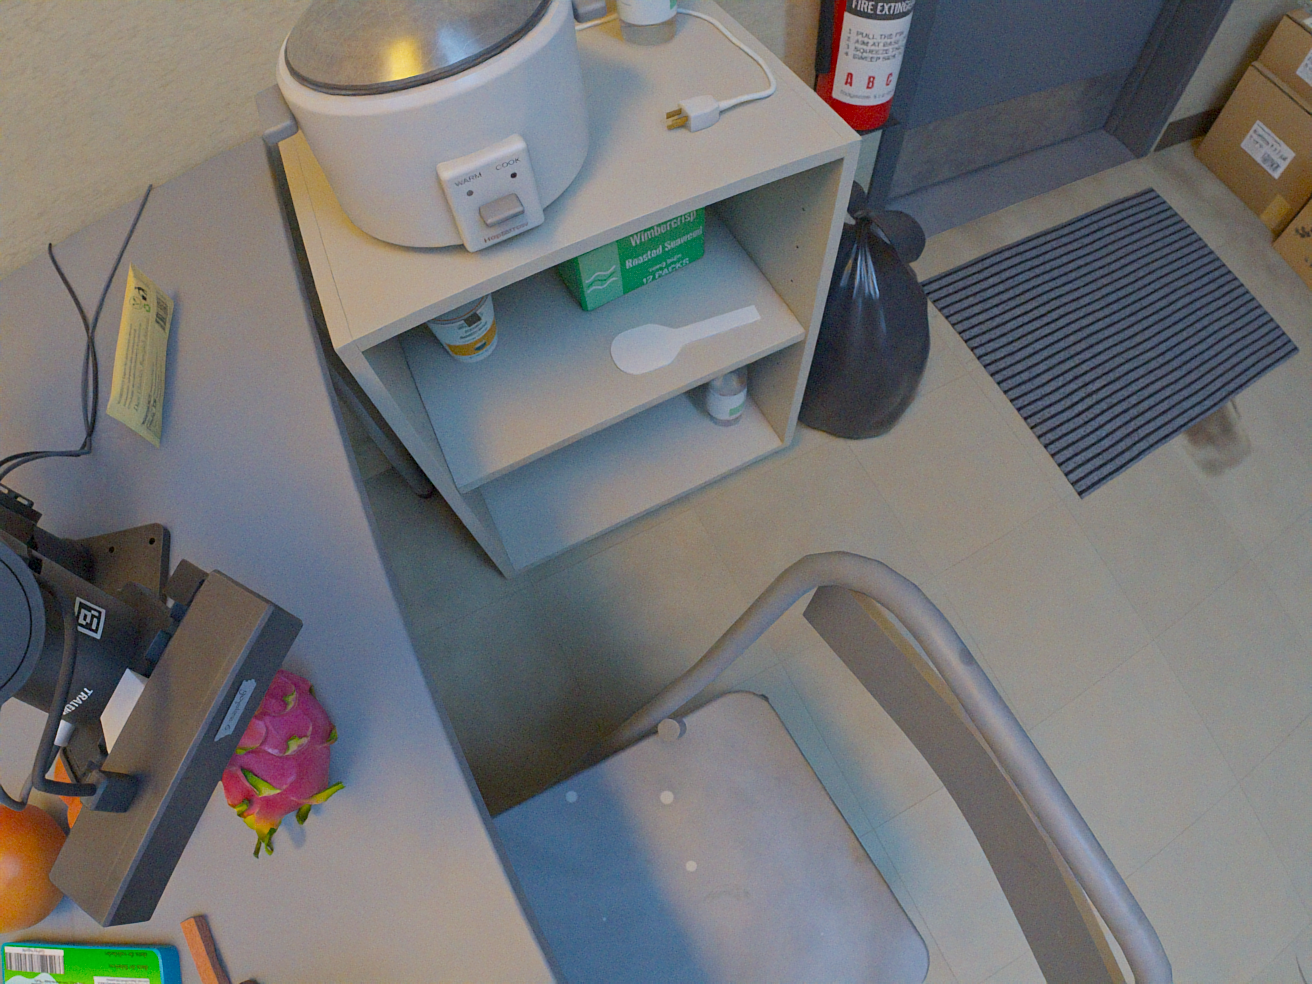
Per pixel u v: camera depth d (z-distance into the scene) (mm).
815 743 1106
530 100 505
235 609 222
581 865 647
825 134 654
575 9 533
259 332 570
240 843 405
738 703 704
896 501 1263
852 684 1140
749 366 1207
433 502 1313
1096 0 1208
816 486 1284
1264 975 866
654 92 691
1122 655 1120
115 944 373
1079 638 1139
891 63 857
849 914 613
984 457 1288
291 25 609
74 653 180
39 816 374
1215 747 1038
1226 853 962
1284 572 1150
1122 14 1273
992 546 1218
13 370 581
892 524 1247
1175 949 910
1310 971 854
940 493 1264
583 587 1233
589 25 746
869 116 935
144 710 207
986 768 419
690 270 988
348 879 396
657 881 638
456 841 404
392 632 459
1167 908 940
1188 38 1288
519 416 908
